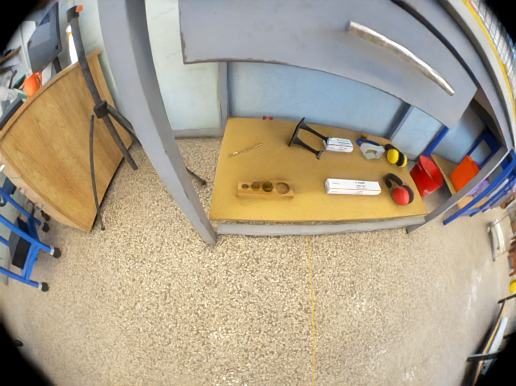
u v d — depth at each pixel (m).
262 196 0.584
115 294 0.468
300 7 0.087
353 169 0.721
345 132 0.892
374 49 0.109
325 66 0.138
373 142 0.838
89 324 0.325
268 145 0.751
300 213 0.572
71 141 0.424
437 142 0.875
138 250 0.610
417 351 0.324
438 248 0.695
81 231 0.584
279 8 0.089
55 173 0.347
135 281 0.529
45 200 0.290
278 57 0.134
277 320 0.521
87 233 0.589
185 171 0.317
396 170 0.765
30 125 0.160
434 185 0.715
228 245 0.682
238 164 0.673
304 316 0.532
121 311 0.432
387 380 0.265
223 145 0.730
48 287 0.302
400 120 0.803
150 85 0.152
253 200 0.586
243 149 0.718
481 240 0.698
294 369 0.390
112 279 0.504
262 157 0.705
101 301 0.424
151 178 0.835
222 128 0.926
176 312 0.494
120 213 0.694
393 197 0.631
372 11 0.072
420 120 0.814
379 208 0.610
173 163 0.258
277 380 0.358
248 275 0.619
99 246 0.572
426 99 0.139
